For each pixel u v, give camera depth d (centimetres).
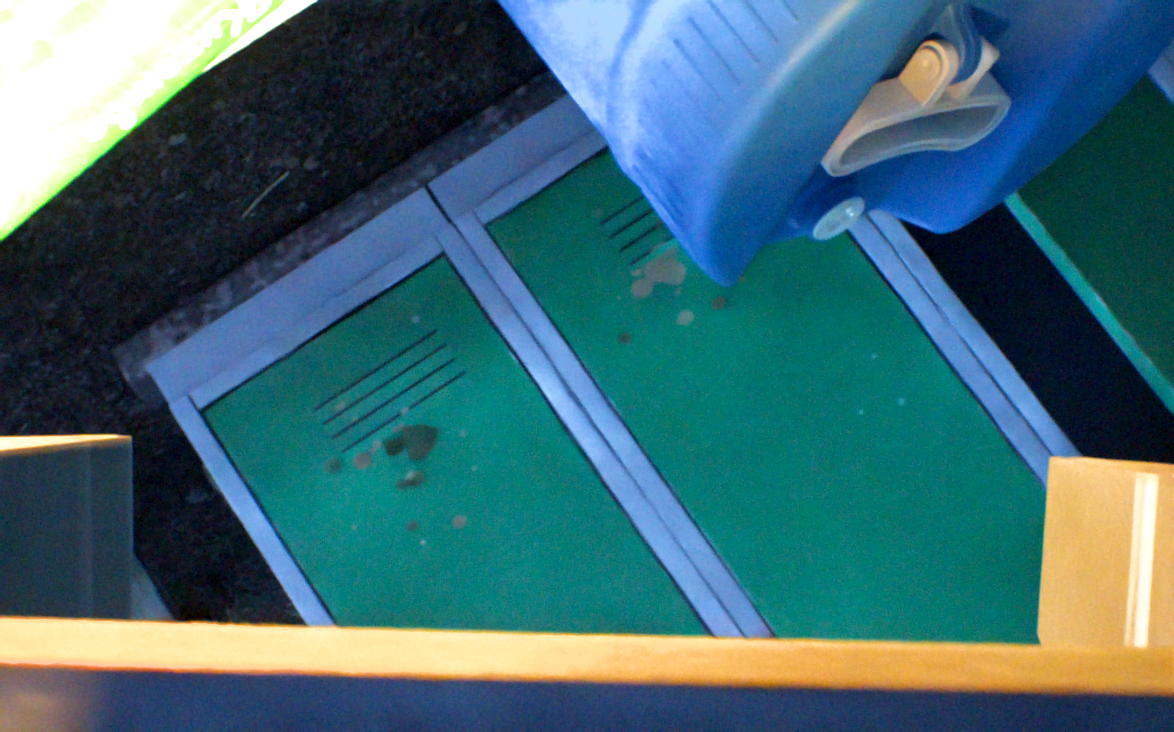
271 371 265.3
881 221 262.2
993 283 306.3
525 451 259.2
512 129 271.6
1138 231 247.9
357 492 260.1
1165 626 14.2
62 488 15.1
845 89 150.7
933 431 254.6
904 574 250.5
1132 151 254.9
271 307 268.6
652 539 254.8
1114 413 299.5
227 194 262.0
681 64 150.5
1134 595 14.7
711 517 254.7
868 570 251.1
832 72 148.2
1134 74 170.7
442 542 257.3
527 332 263.2
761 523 253.9
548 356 262.1
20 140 86.2
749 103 147.6
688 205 154.5
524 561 255.7
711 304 261.6
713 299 261.8
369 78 259.9
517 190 268.2
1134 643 14.7
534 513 257.1
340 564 257.9
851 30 145.7
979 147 170.6
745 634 250.7
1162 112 260.6
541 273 265.0
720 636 250.9
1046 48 165.3
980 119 167.6
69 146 87.1
